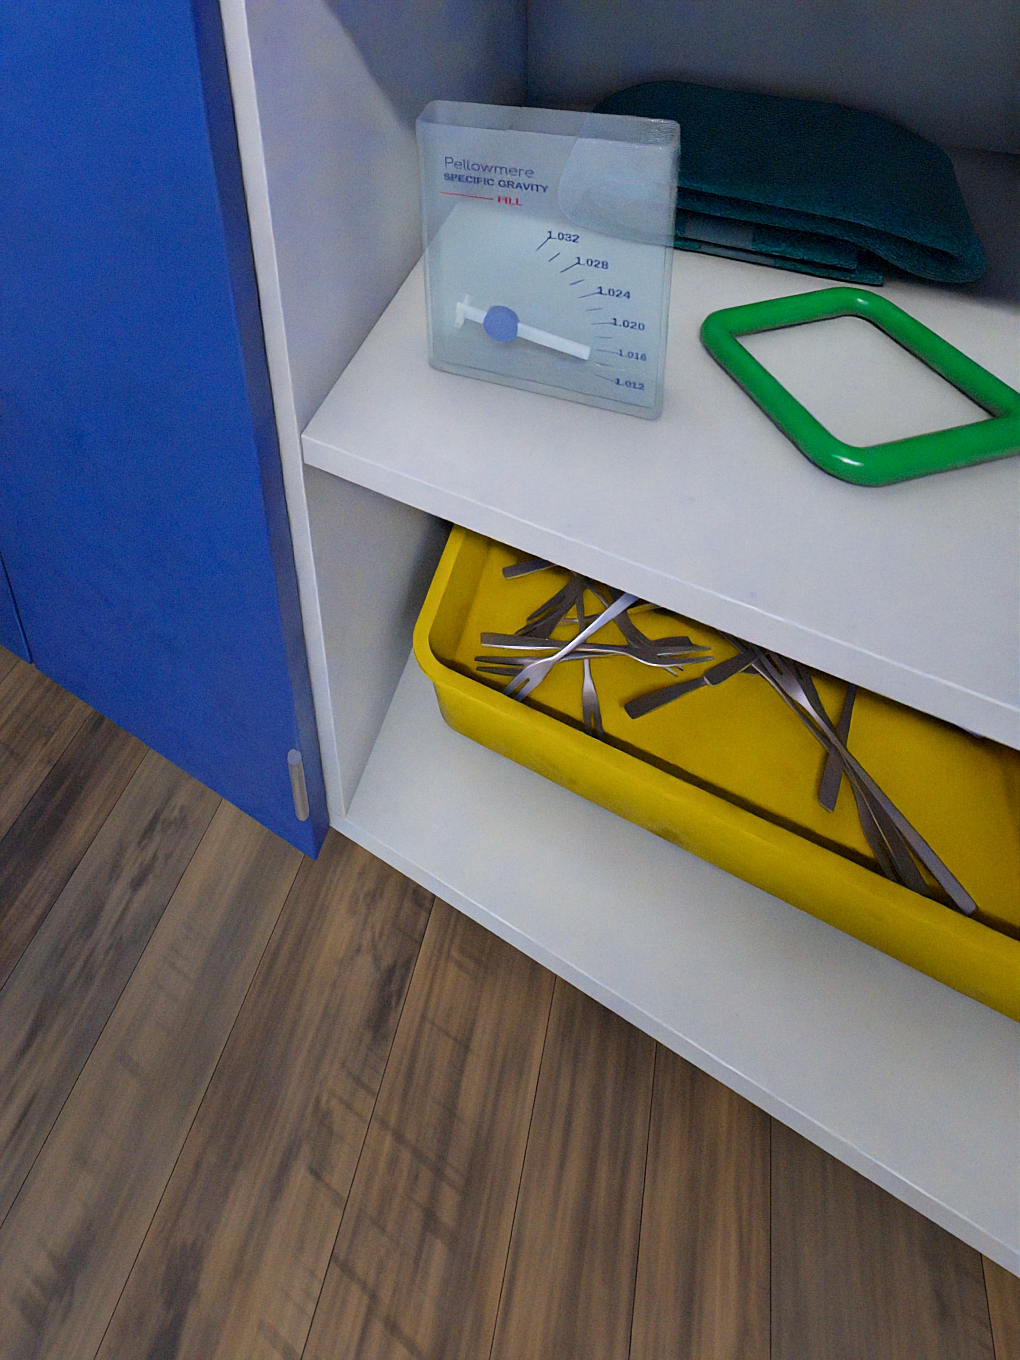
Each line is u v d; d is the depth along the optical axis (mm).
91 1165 431
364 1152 427
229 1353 376
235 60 318
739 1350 365
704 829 424
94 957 509
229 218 329
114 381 403
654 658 518
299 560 408
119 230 360
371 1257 396
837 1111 356
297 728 428
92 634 516
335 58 379
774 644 284
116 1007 487
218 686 455
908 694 264
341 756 458
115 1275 398
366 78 412
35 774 608
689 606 297
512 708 459
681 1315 374
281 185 343
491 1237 399
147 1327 384
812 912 410
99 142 346
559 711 512
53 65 345
